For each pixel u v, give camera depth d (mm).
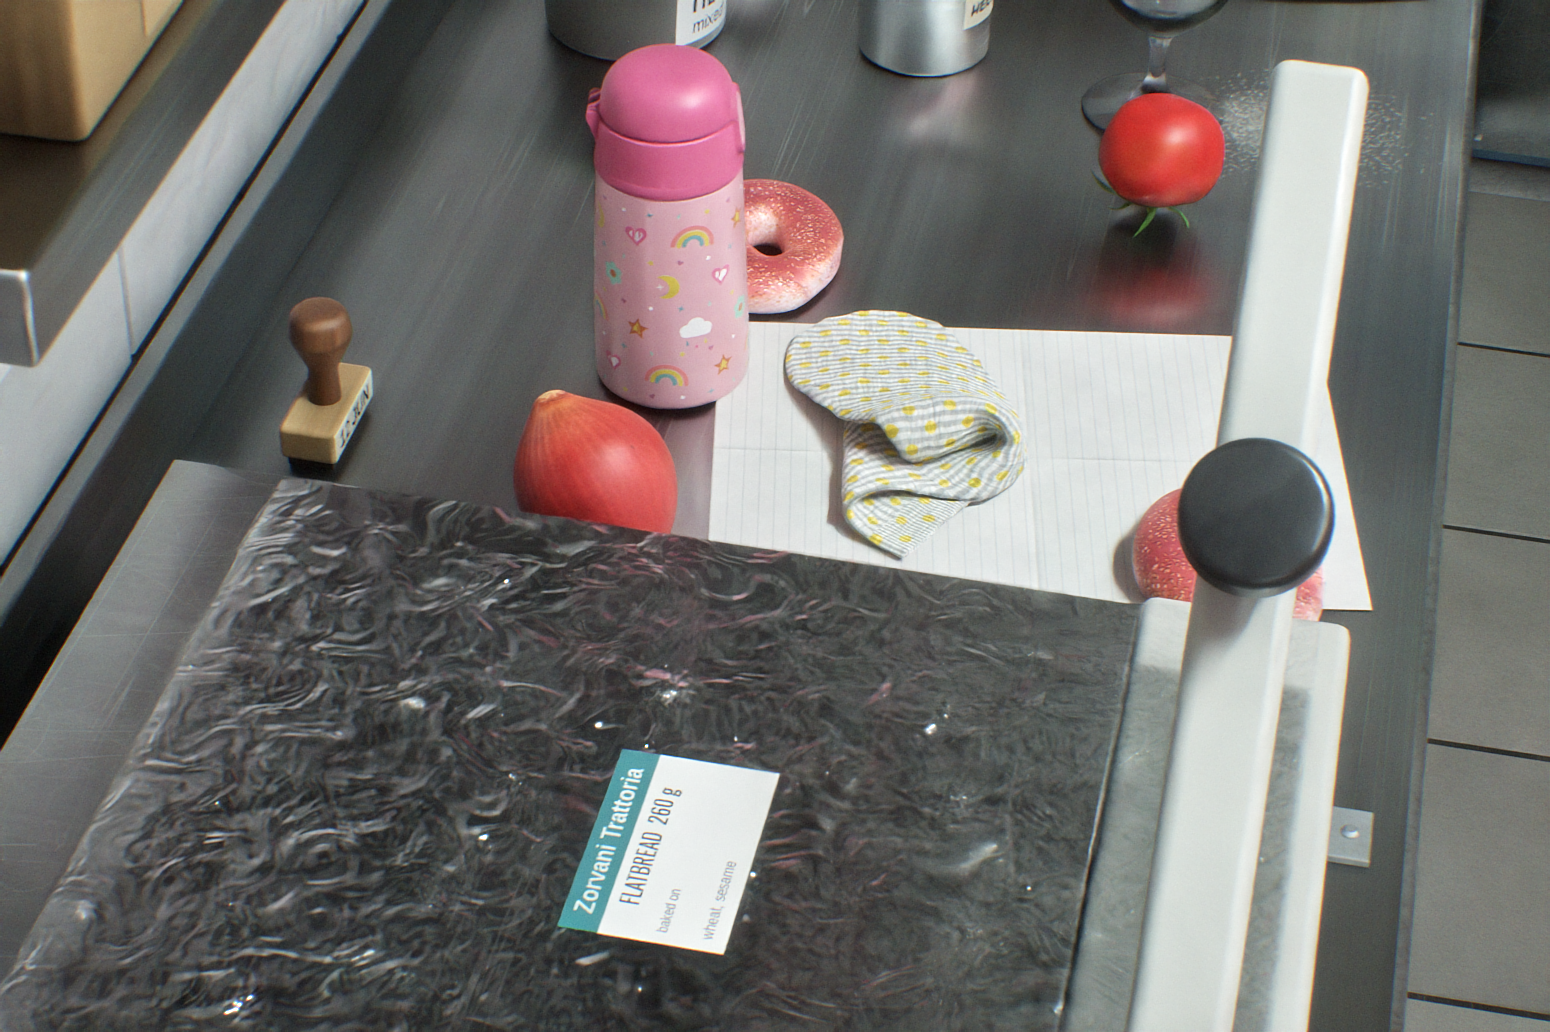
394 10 1731
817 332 1580
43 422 1376
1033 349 1581
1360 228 1675
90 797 1227
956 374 1540
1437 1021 2452
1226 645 1003
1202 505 974
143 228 1461
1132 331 1597
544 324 1590
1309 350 1024
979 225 1670
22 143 716
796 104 1762
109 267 1425
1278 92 1048
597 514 1395
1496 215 3357
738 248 1502
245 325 1562
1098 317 1606
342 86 1660
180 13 764
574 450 1396
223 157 1554
